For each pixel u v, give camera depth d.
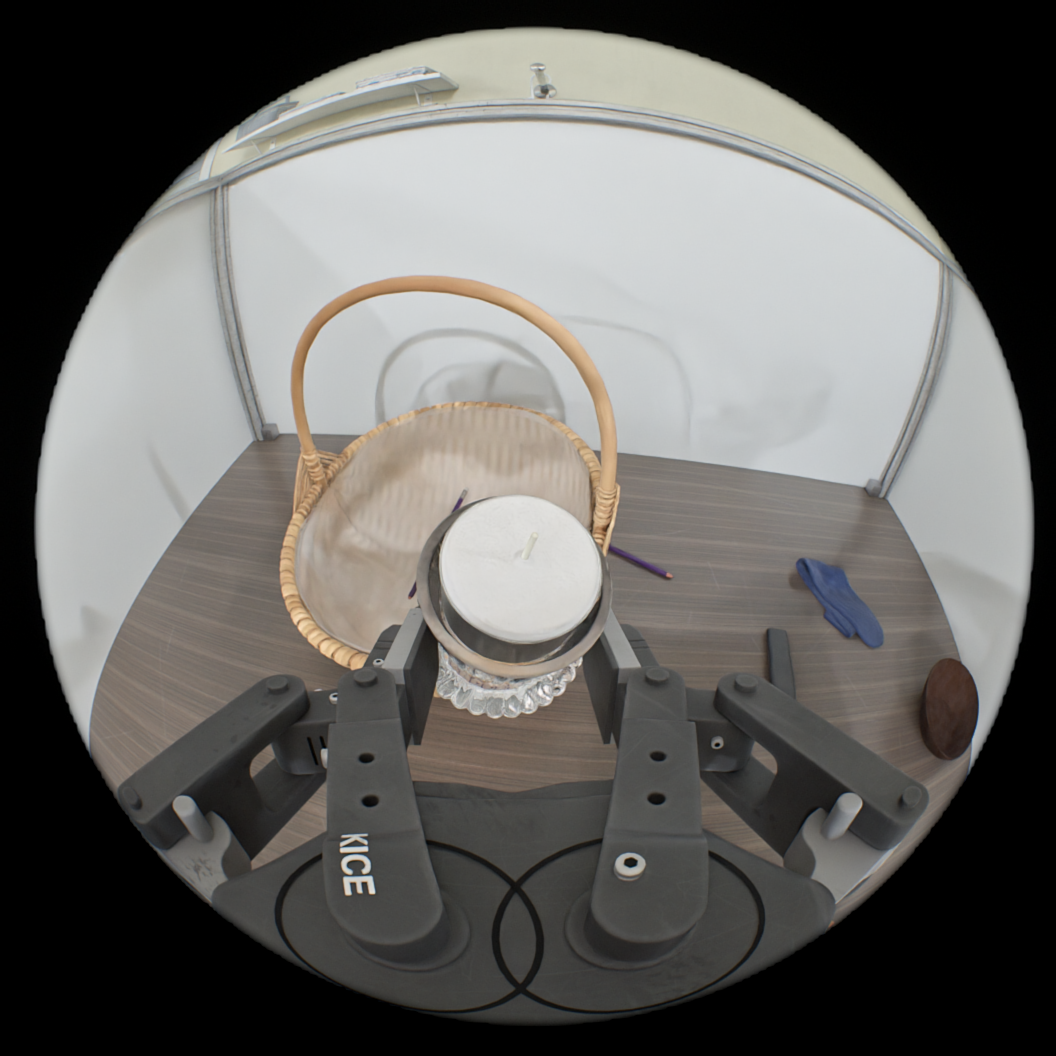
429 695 0.114
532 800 0.058
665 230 0.542
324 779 0.082
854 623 0.524
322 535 0.473
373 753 0.058
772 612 0.558
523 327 0.676
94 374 0.351
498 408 0.583
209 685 0.436
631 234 0.554
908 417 0.653
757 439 0.762
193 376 0.609
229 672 0.455
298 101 0.595
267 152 0.417
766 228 0.505
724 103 0.652
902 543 0.668
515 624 0.096
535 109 0.407
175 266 0.462
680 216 0.522
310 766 0.078
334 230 0.567
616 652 0.102
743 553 0.640
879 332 0.568
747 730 0.074
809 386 0.672
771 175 0.439
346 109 0.697
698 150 0.440
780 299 0.580
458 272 0.619
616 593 0.581
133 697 0.391
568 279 0.615
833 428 0.718
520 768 0.410
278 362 0.739
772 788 0.066
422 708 0.104
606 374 0.718
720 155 0.438
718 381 0.698
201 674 0.445
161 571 0.559
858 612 0.536
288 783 0.074
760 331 0.625
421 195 0.532
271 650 0.487
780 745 0.065
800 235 0.497
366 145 0.463
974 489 0.476
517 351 0.706
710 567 0.618
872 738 0.404
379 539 0.562
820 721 0.068
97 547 0.418
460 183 0.518
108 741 0.318
